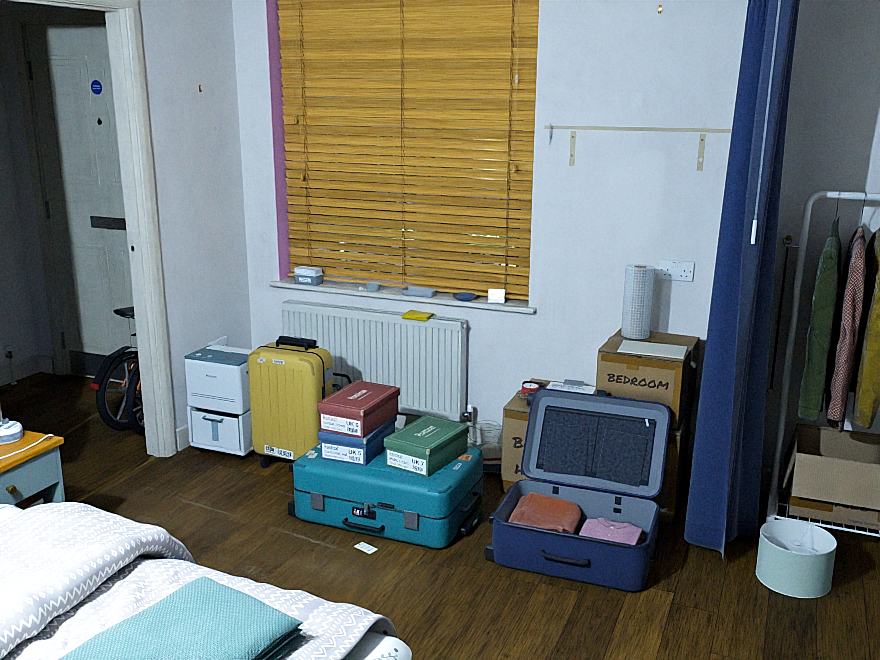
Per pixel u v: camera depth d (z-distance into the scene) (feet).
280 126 14.621
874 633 9.526
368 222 14.460
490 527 11.667
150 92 12.618
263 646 5.736
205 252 14.162
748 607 9.954
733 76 11.584
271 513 12.019
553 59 12.410
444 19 13.102
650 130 12.147
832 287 10.237
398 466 11.346
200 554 10.985
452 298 13.940
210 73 13.805
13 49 16.042
